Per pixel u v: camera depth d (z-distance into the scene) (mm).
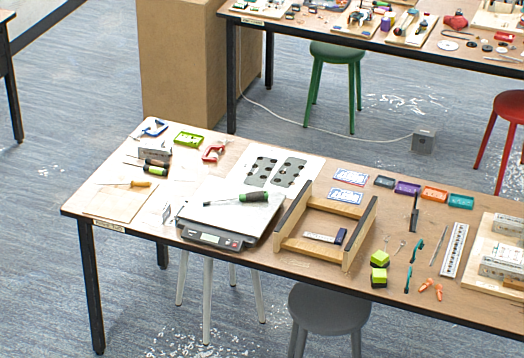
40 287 3976
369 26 4406
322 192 3324
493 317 2811
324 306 3264
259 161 3476
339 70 5621
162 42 4682
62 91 5351
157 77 4815
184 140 3573
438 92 5424
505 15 4530
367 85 5476
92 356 3653
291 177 3394
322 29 4406
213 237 3048
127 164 3446
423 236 3128
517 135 5053
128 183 3312
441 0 4705
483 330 2861
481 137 5029
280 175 3403
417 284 2928
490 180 4697
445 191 3322
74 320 3816
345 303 3278
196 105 4819
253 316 3855
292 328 3517
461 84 5508
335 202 3229
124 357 3652
